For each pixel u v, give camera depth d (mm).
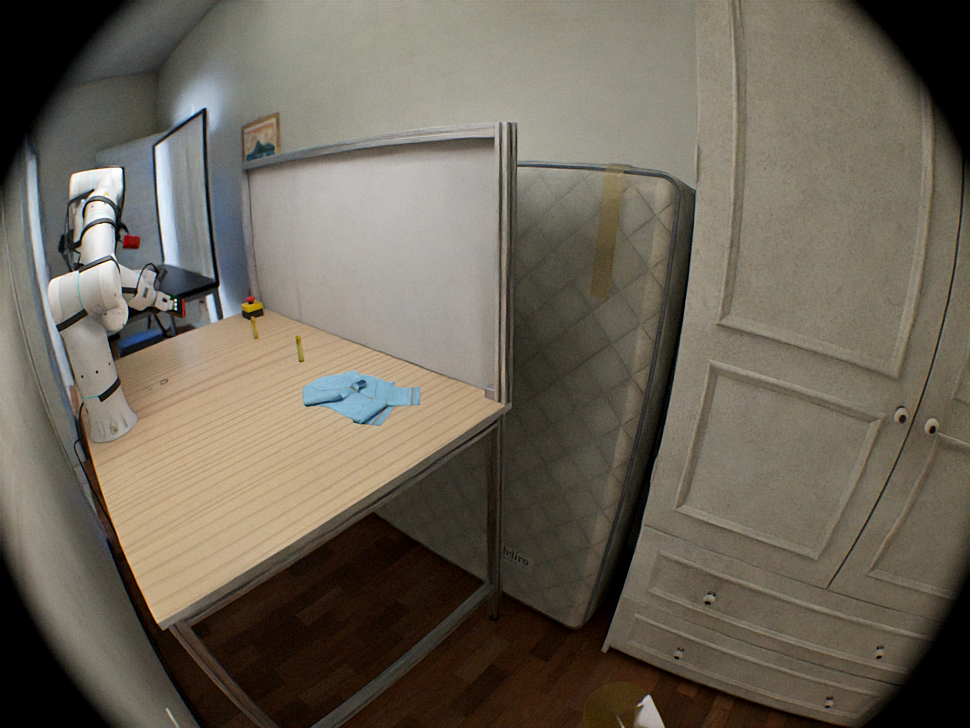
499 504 1226
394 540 1798
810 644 796
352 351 1363
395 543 1783
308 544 721
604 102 1144
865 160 492
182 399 1081
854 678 719
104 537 1451
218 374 1222
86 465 2014
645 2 930
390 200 1126
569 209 1099
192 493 749
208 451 878
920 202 448
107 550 1349
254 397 1101
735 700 1041
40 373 1702
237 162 2535
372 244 1228
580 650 1318
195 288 2106
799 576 788
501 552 1309
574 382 1190
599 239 1070
